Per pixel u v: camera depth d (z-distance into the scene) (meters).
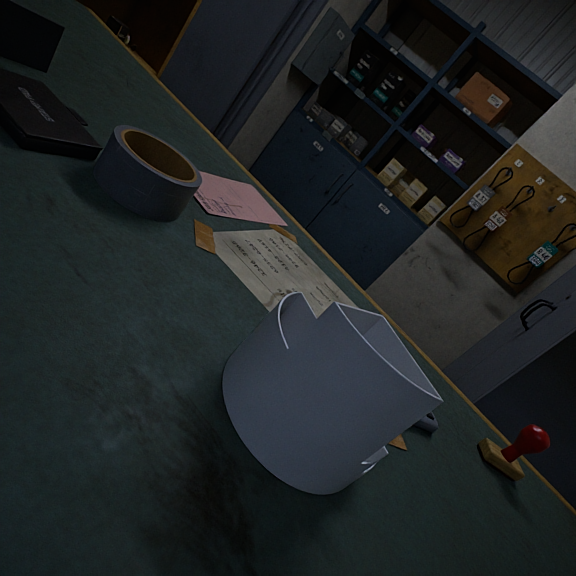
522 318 1.416
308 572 0.237
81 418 0.215
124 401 0.239
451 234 2.122
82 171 0.388
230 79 2.755
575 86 1.816
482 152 2.952
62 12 0.716
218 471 0.247
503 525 0.422
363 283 3.006
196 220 0.467
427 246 2.182
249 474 0.260
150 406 0.249
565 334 1.086
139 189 0.382
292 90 2.917
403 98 2.944
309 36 2.600
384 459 0.369
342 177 2.970
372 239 2.934
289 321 0.336
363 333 0.282
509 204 1.916
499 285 2.054
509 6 2.765
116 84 0.628
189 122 0.734
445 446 0.466
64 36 0.632
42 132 0.360
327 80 3.125
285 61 2.626
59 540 0.172
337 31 2.593
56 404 0.212
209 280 0.396
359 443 0.252
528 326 1.441
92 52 0.665
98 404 0.227
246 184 0.681
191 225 0.453
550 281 1.955
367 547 0.280
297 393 0.251
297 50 2.624
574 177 1.860
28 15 0.439
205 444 0.255
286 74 2.733
